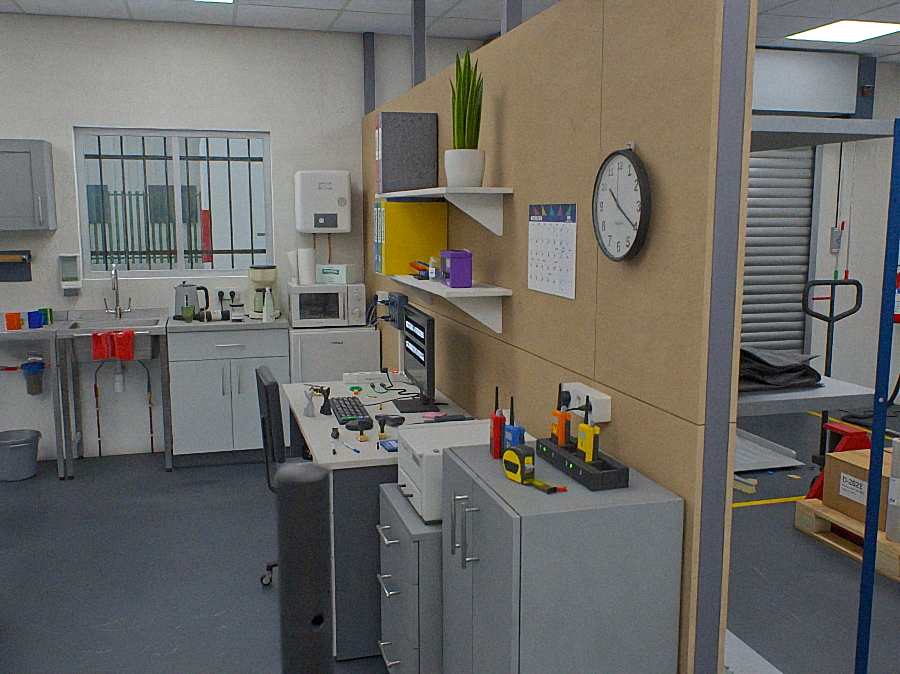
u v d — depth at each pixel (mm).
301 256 5395
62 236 5366
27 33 5156
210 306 5673
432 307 4167
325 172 5494
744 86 1852
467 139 3088
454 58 5886
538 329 2848
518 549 1888
